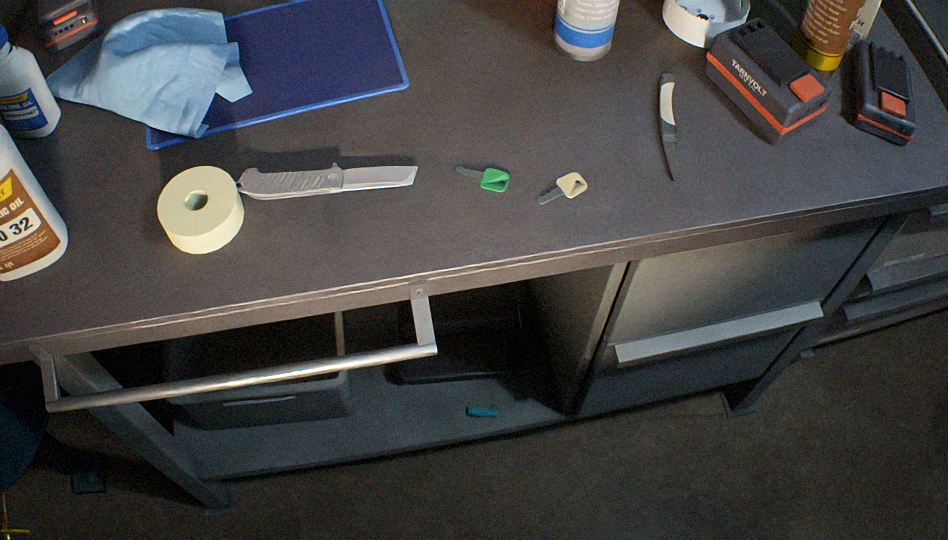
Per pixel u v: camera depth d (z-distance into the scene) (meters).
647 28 0.861
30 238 0.646
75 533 1.399
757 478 1.491
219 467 1.277
